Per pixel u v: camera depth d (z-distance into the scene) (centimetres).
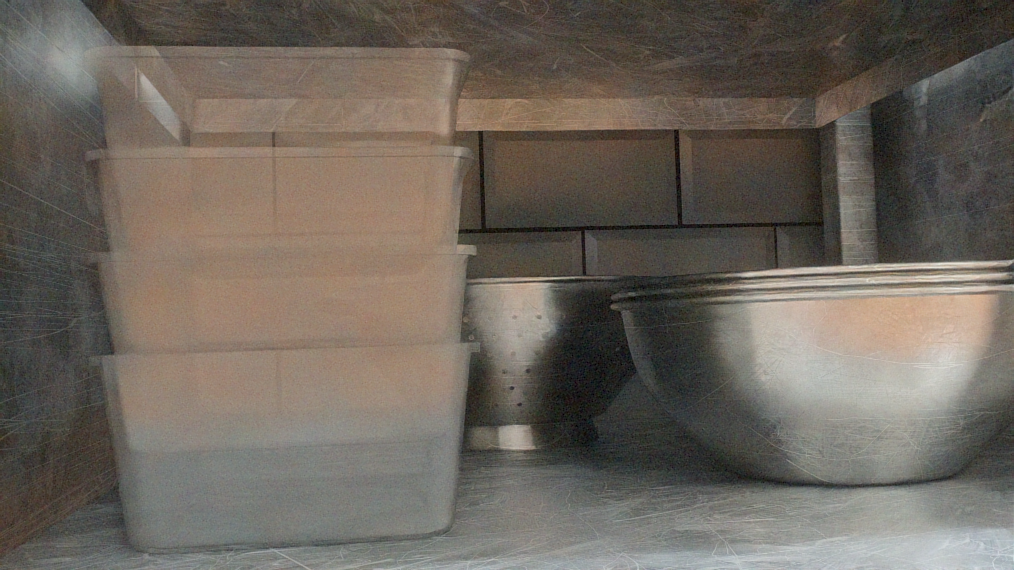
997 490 52.1
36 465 65.1
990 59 84.2
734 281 51.5
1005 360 50.2
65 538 47.4
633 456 70.5
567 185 102.6
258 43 78.1
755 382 51.7
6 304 60.5
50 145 69.9
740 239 104.7
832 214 101.2
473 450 77.1
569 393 75.3
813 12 74.9
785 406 51.6
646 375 59.1
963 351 49.3
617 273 102.8
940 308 48.7
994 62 83.7
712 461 66.6
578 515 49.0
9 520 60.0
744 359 51.7
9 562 42.6
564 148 102.7
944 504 48.7
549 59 85.5
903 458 52.7
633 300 58.3
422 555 41.3
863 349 49.2
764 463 55.6
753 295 50.3
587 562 39.1
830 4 73.1
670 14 74.3
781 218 105.6
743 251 104.7
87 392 77.5
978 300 49.0
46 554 43.9
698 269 103.9
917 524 44.2
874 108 103.4
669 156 104.3
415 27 75.4
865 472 53.5
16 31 63.6
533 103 99.8
